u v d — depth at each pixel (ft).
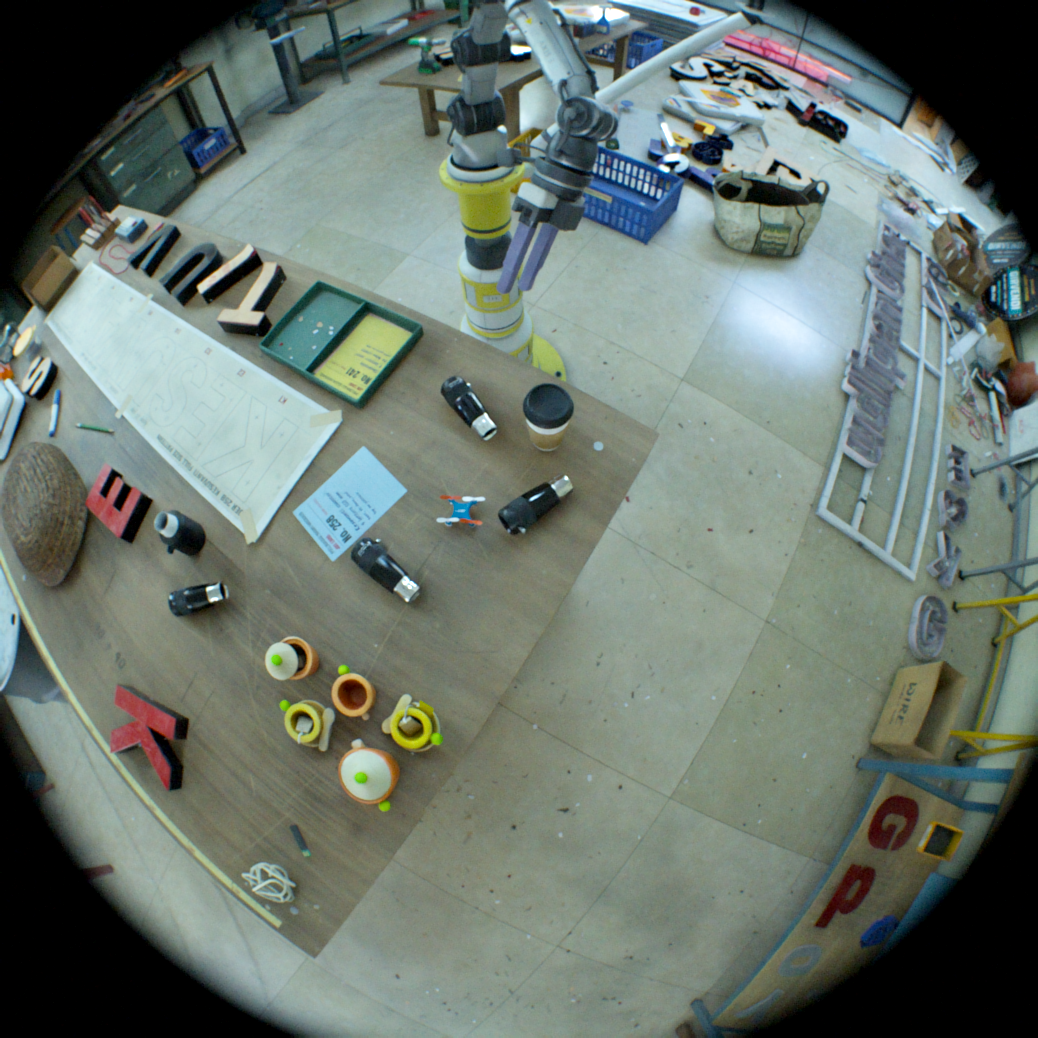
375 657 2.210
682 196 6.806
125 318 2.968
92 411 2.713
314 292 2.860
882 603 4.772
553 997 3.477
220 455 2.530
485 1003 3.449
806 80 9.522
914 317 6.151
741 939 3.615
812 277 6.290
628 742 4.454
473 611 2.275
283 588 2.312
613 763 4.392
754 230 5.976
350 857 1.894
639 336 5.858
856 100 9.279
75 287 3.231
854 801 4.065
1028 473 4.945
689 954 3.605
